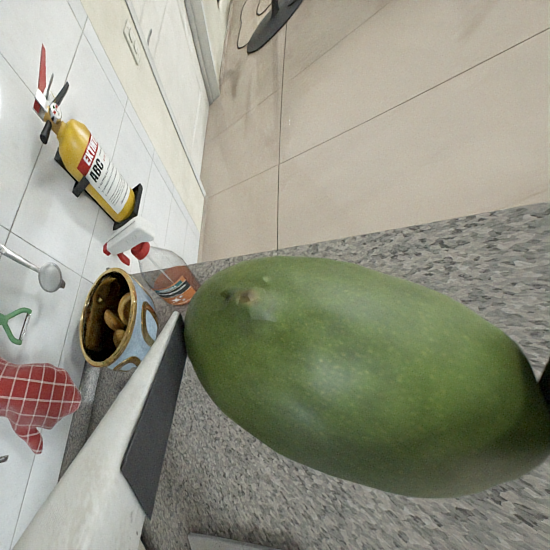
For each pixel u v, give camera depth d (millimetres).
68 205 521
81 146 420
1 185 401
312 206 882
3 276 400
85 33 577
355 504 186
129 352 314
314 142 960
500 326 169
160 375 64
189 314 71
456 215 630
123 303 367
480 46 718
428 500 167
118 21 689
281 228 949
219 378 56
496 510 154
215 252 1198
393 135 774
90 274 573
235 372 51
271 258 56
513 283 171
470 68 714
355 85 916
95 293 464
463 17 767
